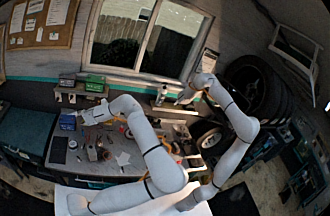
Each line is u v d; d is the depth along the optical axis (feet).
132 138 3.734
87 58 3.039
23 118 2.551
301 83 3.985
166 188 0.989
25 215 1.477
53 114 3.305
